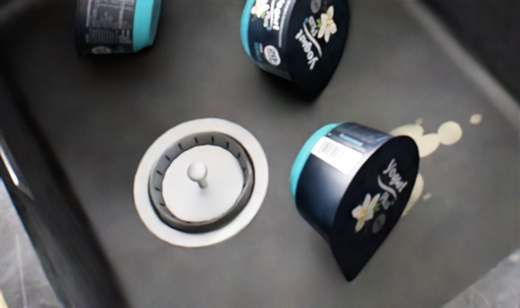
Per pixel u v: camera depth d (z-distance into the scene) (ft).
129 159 2.157
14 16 2.453
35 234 1.416
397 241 1.985
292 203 2.060
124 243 2.012
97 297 1.664
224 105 2.243
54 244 1.563
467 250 1.961
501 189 2.051
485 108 2.192
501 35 2.094
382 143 1.792
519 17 1.966
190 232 2.036
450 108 2.198
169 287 1.943
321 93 2.249
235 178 2.143
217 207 2.097
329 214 1.769
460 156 2.112
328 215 1.772
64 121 2.232
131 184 2.115
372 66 2.292
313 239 1.999
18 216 1.365
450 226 2.000
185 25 2.412
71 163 2.148
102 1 2.130
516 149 2.115
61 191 2.034
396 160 1.878
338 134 1.866
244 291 1.931
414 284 1.919
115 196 2.093
